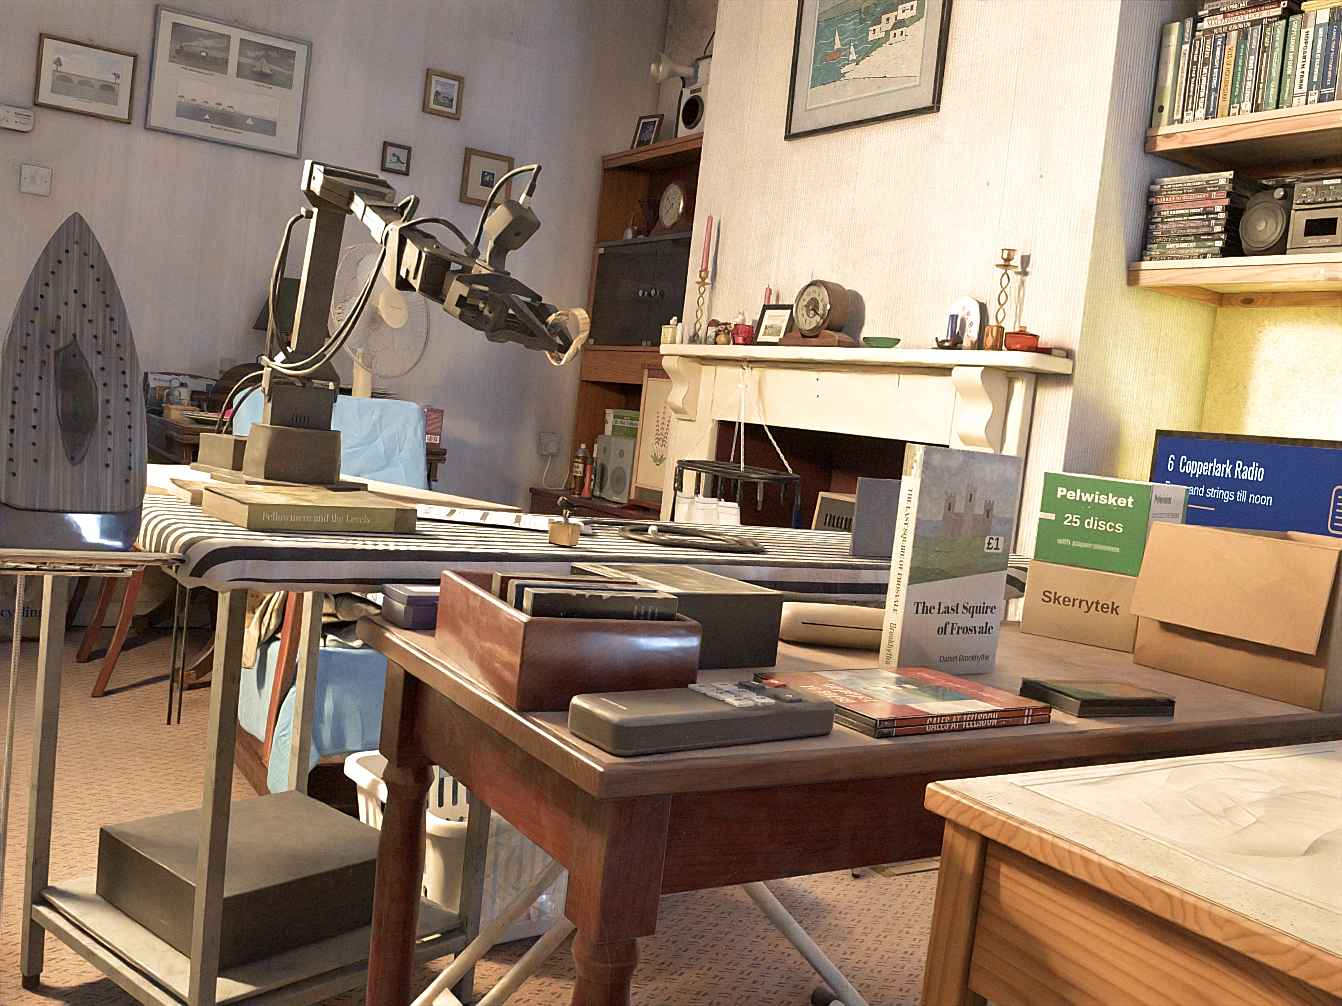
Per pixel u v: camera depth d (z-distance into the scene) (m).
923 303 2.982
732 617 1.005
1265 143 2.546
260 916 1.586
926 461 1.037
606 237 4.926
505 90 4.663
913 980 2.101
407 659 0.956
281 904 1.610
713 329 3.639
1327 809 0.767
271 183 4.245
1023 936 0.692
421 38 4.466
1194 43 2.551
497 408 4.803
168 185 4.067
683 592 0.974
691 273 3.870
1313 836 0.703
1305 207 2.325
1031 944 0.686
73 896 1.708
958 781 0.745
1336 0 2.299
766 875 0.814
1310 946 0.536
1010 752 0.876
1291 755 0.910
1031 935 0.687
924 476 1.038
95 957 1.592
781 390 3.386
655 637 0.831
